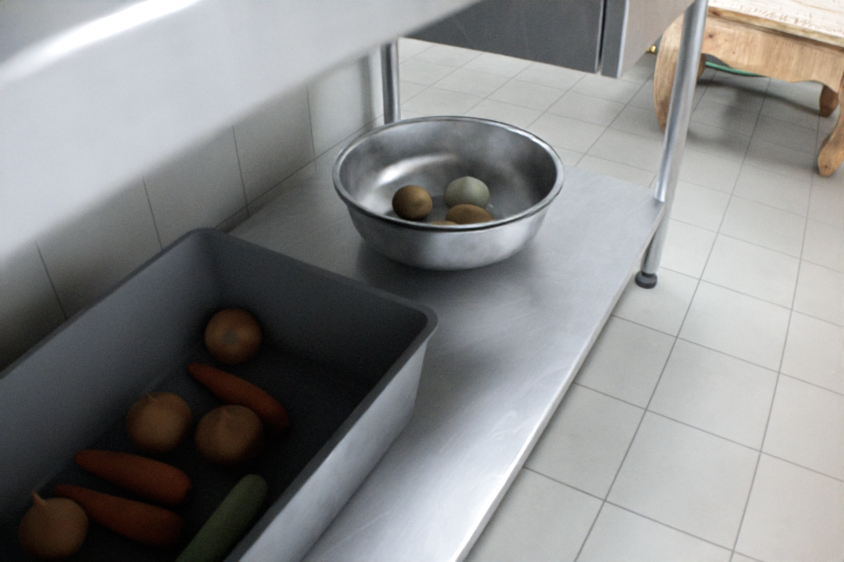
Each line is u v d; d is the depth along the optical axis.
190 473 0.748
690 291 1.320
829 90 1.973
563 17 0.590
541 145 1.110
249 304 0.897
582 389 1.120
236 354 0.865
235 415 0.738
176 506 0.687
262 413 0.777
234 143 1.138
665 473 0.976
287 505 0.550
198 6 0.143
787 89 2.220
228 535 0.650
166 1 0.137
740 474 0.965
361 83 1.408
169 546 0.655
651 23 0.654
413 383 0.759
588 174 1.290
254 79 0.167
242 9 0.155
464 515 0.709
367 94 1.441
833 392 1.086
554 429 1.054
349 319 0.810
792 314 1.256
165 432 0.736
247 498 0.684
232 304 0.917
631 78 2.240
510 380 0.867
